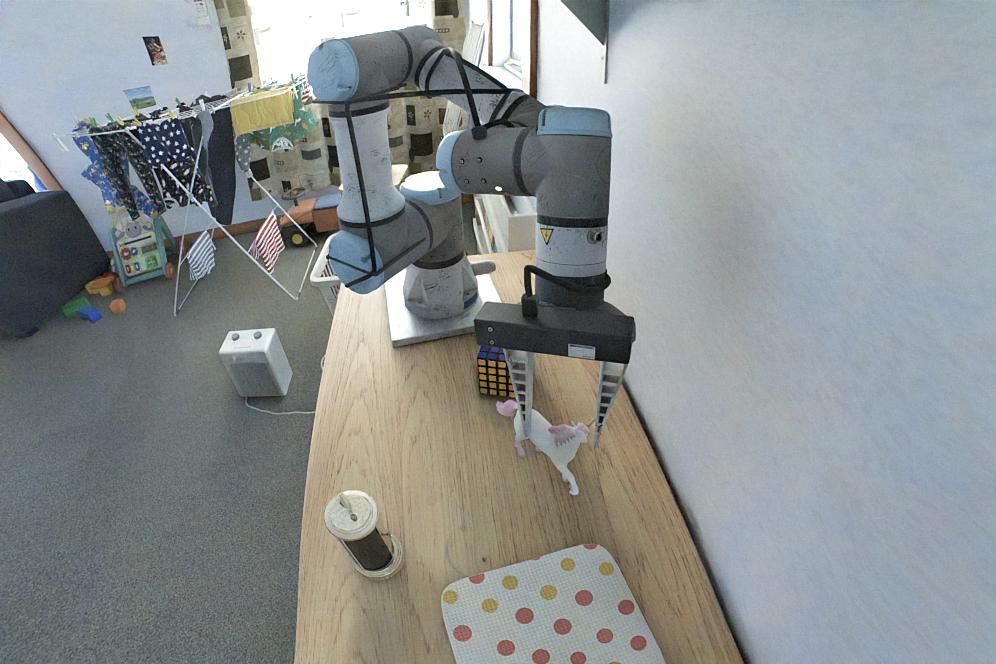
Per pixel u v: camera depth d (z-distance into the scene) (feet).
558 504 1.589
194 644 2.886
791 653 0.931
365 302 2.581
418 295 2.370
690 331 1.504
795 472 0.975
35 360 5.721
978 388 0.521
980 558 0.534
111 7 5.903
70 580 3.227
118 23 6.036
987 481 0.518
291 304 6.958
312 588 1.276
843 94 0.689
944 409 0.569
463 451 1.781
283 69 7.165
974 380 0.525
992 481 0.513
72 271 7.063
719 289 1.296
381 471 1.693
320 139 8.209
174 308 6.563
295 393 5.424
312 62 1.352
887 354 0.683
